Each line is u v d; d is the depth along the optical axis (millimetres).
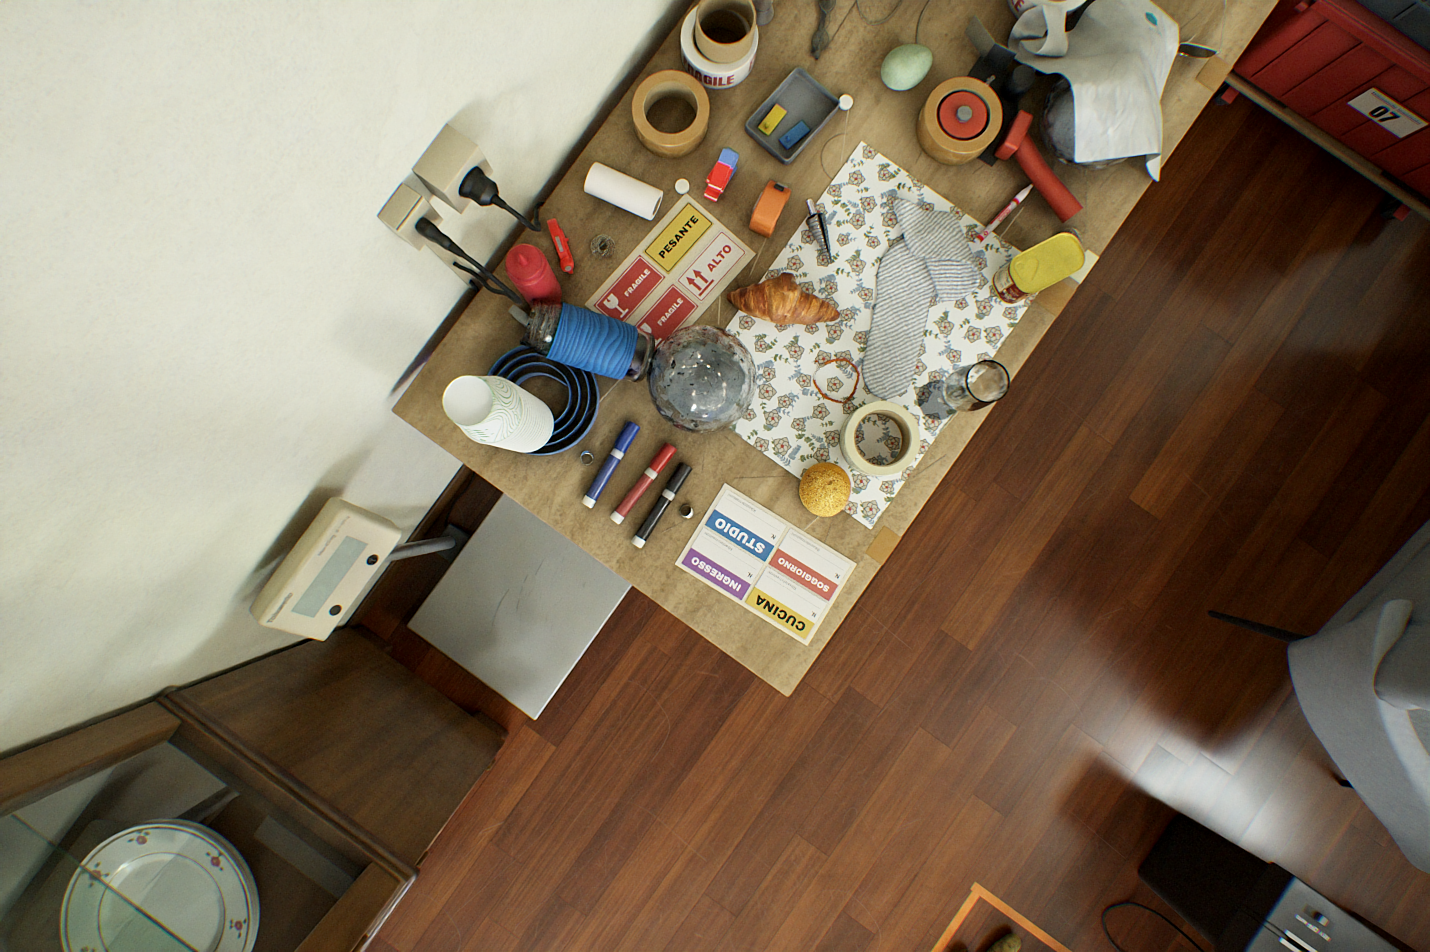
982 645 2033
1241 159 2096
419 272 1138
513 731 2021
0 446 675
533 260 1136
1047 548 2045
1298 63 1855
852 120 1322
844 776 2016
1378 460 2058
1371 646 1473
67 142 558
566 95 1193
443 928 1997
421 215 971
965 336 1303
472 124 1012
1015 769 2018
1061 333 2073
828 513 1264
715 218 1313
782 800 2013
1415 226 2088
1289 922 1611
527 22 975
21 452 700
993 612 2037
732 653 1279
